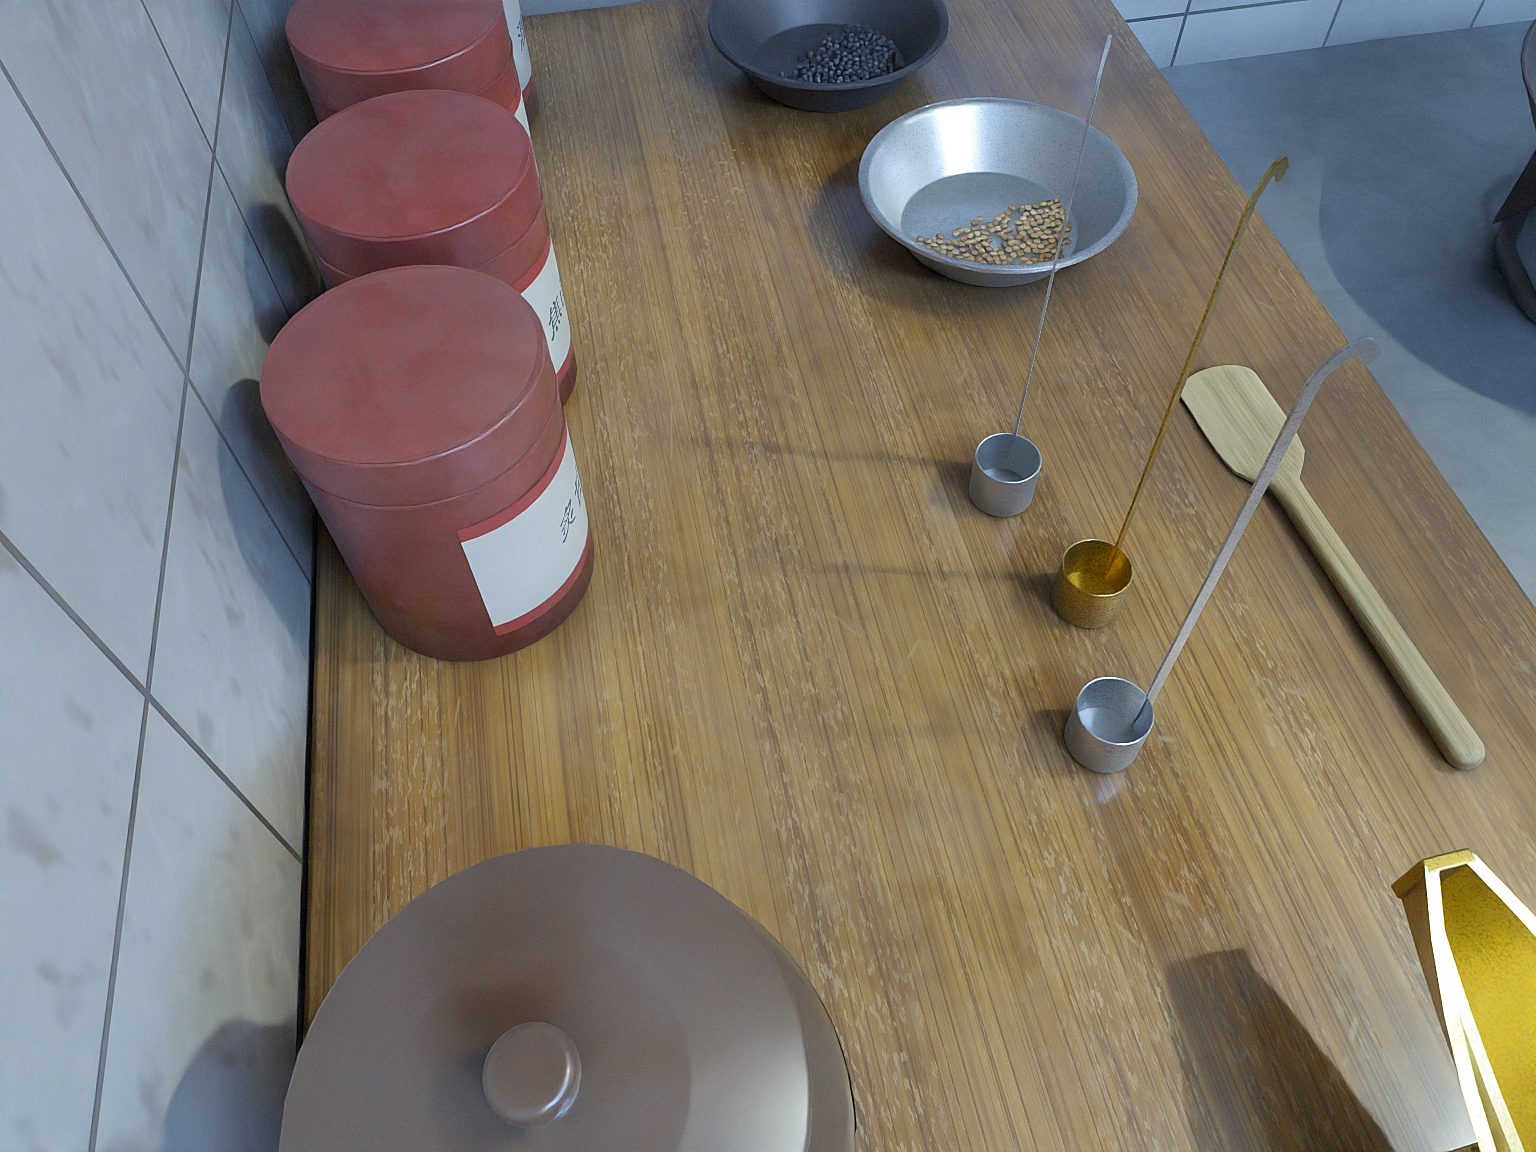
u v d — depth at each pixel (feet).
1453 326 2.839
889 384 2.200
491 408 1.506
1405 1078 1.486
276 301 2.029
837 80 2.732
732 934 1.016
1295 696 1.807
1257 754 1.750
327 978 1.570
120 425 1.312
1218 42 3.459
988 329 2.284
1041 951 1.583
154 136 1.576
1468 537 1.981
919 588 1.930
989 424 2.140
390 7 2.066
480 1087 0.921
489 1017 0.955
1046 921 1.607
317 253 1.808
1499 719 1.781
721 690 1.822
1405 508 2.018
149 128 1.563
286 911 1.567
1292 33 3.486
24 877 0.974
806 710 1.800
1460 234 3.037
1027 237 2.415
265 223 2.045
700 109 2.717
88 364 1.259
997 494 1.962
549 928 1.004
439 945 1.003
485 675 1.841
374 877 1.651
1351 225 3.062
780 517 2.019
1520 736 1.764
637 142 2.646
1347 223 3.067
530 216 1.847
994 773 1.736
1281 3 3.396
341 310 1.613
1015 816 1.696
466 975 0.979
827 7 2.891
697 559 1.968
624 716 1.797
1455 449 2.612
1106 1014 1.535
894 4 2.833
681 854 1.667
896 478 2.067
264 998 1.440
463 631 1.778
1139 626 1.883
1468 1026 1.347
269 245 2.046
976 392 2.186
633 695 1.818
